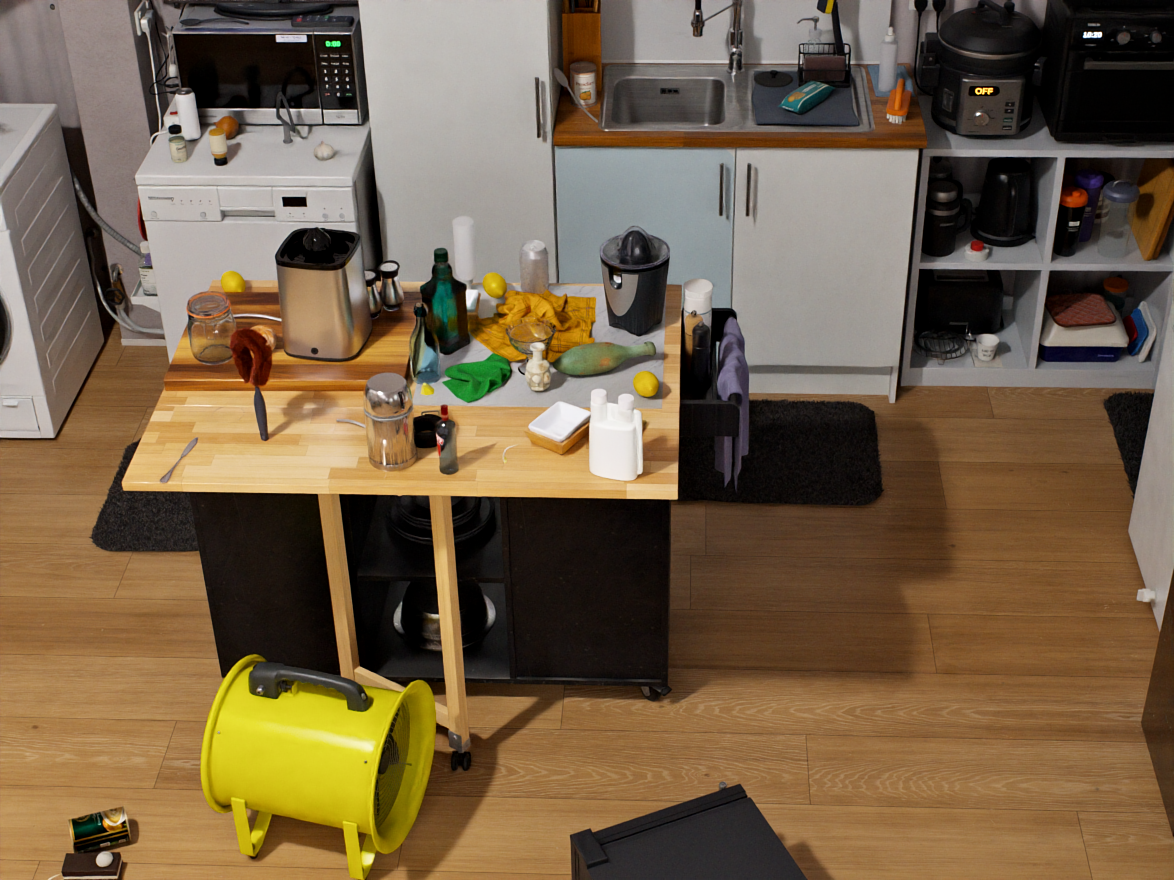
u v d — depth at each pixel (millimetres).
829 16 5321
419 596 4494
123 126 5426
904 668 4543
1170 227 5366
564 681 4395
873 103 5163
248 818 4161
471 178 5135
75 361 5578
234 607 4312
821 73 5231
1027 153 5134
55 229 5381
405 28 4888
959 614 4710
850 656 4583
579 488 3653
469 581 4236
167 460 3756
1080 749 4301
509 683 4407
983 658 4569
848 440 5342
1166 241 5408
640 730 4377
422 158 5107
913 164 5045
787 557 4915
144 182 4995
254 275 5150
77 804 4206
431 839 4100
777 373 5535
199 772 4284
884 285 5268
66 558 4961
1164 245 5414
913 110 5121
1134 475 5168
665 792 4208
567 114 5135
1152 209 5325
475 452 3763
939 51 5137
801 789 4209
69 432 5463
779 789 4210
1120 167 5573
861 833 4094
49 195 5330
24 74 5565
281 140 5152
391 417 3637
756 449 5322
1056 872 3992
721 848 3701
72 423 5502
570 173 5111
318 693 3929
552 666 4381
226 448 3789
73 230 5542
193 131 5137
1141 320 5606
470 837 4103
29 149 5163
